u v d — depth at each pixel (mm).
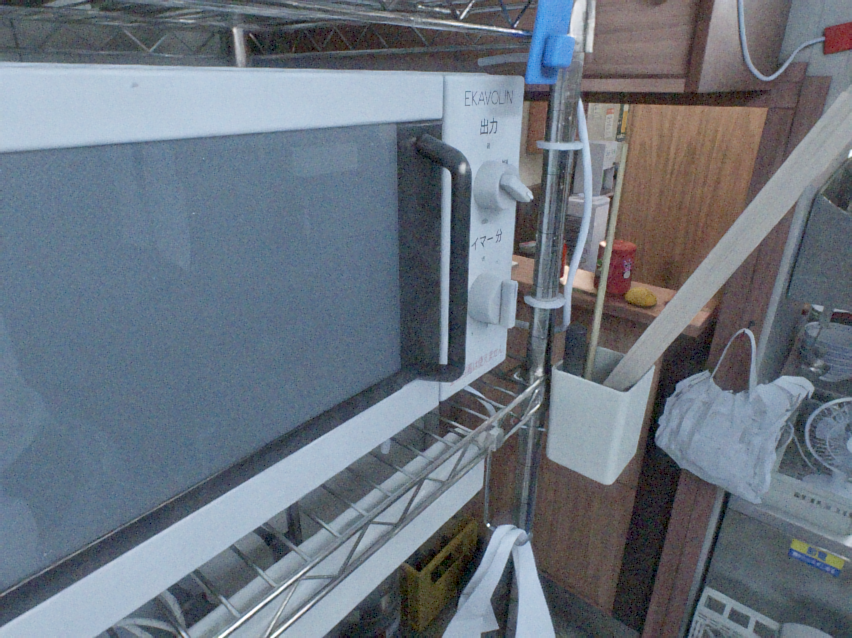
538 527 1966
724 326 1286
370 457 1920
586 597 1912
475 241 426
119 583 263
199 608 354
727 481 1298
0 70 180
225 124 244
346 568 352
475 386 1942
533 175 4893
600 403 483
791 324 1782
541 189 465
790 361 1921
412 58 1006
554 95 430
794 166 364
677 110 2097
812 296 1256
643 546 1682
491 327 481
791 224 1141
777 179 373
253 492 314
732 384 1313
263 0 207
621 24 770
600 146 5238
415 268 377
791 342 2071
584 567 1880
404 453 2082
